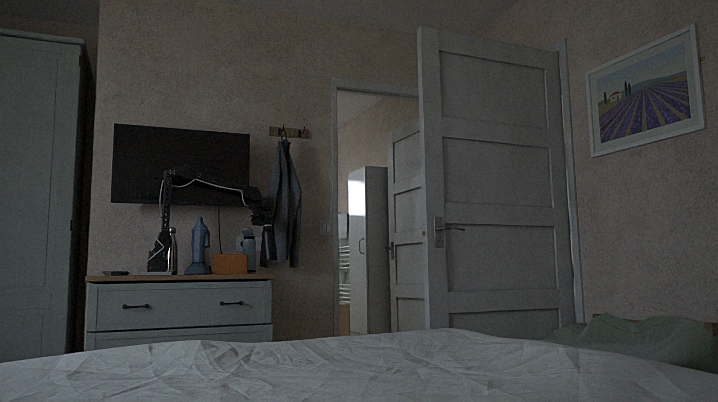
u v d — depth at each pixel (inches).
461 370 51.45
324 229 138.02
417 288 169.90
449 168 108.92
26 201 116.33
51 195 118.33
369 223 189.40
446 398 40.21
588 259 114.01
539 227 116.27
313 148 140.23
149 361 54.57
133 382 47.97
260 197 124.04
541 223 115.92
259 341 111.33
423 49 109.27
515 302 110.69
